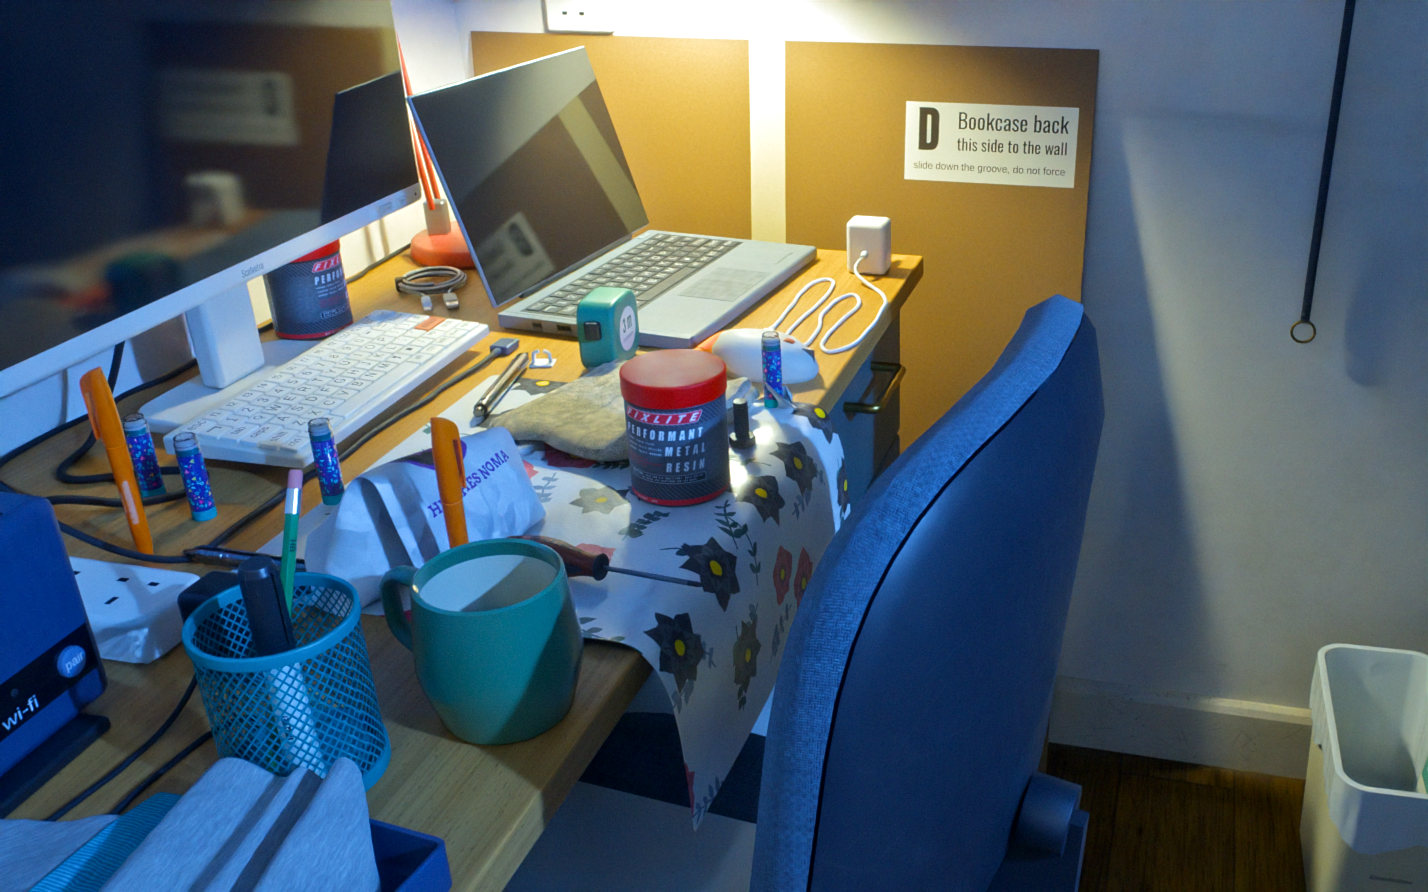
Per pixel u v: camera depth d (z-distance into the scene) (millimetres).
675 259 1444
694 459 940
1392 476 1606
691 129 1618
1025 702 705
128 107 957
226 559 876
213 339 1109
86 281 936
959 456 585
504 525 882
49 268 905
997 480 595
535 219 1363
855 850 592
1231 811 1745
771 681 976
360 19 1206
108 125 941
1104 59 1480
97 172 936
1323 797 1510
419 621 685
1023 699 700
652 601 835
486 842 647
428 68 1599
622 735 1155
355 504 810
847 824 581
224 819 619
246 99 1074
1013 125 1523
